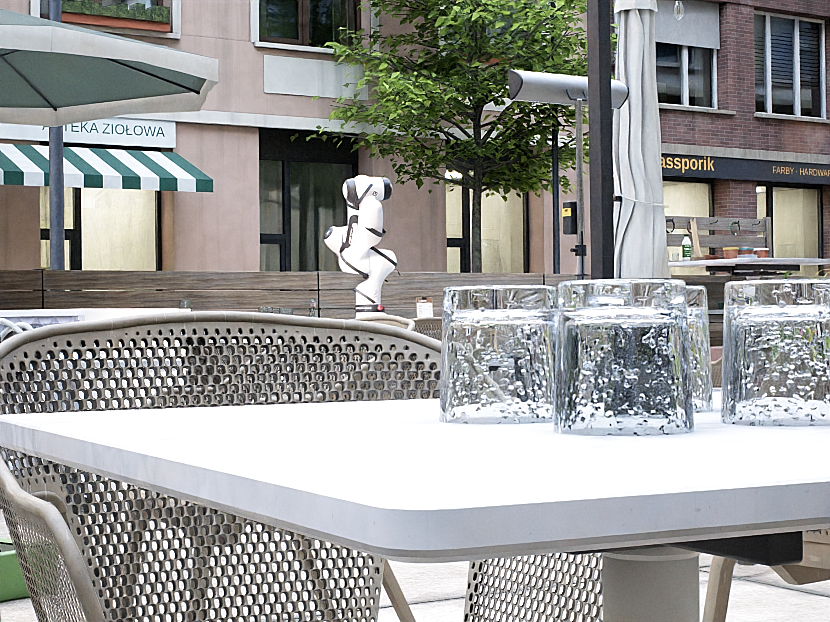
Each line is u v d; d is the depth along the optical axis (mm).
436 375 1896
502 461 752
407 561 586
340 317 11056
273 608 1788
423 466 731
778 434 899
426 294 11469
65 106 9852
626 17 8473
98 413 1201
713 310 12030
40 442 1041
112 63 9042
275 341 1883
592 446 833
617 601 1020
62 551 1323
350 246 7185
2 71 9355
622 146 8431
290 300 10834
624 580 1016
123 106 9601
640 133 8392
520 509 592
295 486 658
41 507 1358
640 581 1010
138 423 1074
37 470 1690
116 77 9237
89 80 9320
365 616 1816
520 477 674
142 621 1714
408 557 581
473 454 793
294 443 880
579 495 605
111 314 6903
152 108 9477
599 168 6611
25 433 1078
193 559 1773
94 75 9240
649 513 617
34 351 1729
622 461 743
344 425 1027
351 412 1173
